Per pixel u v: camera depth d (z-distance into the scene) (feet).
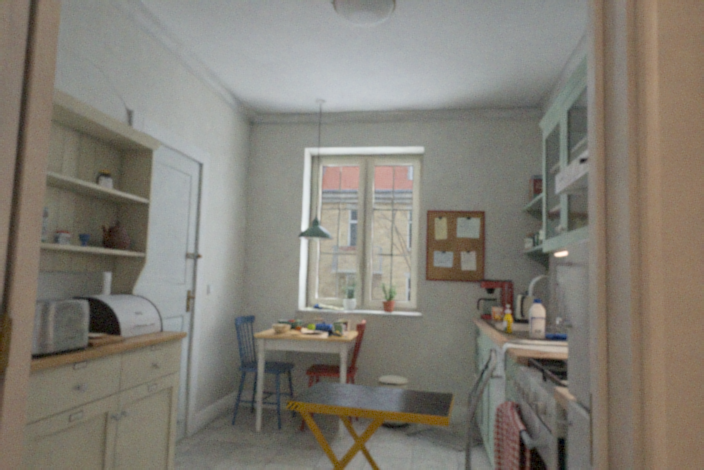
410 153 15.385
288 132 15.331
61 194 7.529
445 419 6.612
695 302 1.634
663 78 1.719
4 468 2.681
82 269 8.011
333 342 12.297
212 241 12.982
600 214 1.964
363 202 15.569
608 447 1.887
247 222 15.284
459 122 14.484
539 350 7.055
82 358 5.994
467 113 14.354
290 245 14.990
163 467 8.078
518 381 6.248
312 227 13.426
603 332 1.922
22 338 2.772
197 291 12.047
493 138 14.280
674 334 1.639
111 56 8.803
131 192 8.882
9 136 2.670
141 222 8.795
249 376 14.831
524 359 6.523
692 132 1.683
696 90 1.690
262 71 12.057
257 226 15.219
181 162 11.327
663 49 1.727
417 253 15.147
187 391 11.789
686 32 1.716
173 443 8.329
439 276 14.135
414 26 9.698
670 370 1.632
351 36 10.179
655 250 1.665
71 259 7.765
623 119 1.801
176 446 11.130
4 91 2.634
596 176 1.983
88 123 7.438
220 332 13.579
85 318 6.196
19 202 2.781
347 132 15.018
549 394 4.869
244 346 13.538
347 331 13.351
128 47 9.285
